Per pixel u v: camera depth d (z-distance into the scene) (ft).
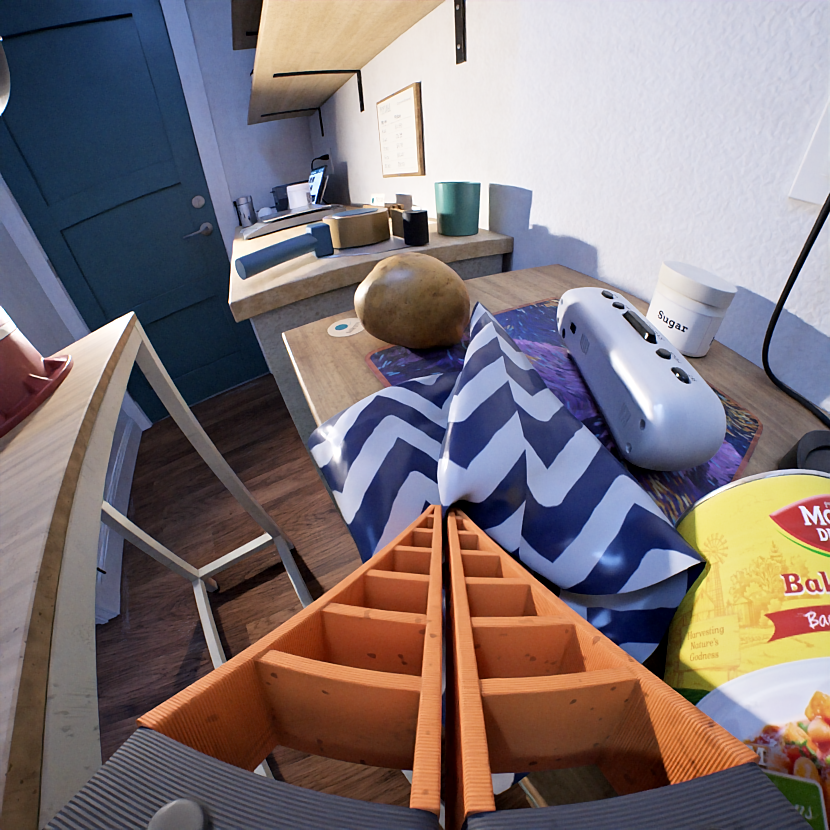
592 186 1.021
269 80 1.708
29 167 1.835
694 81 0.492
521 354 0.507
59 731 0.192
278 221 2.328
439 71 1.285
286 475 4.093
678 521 0.310
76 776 0.173
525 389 0.424
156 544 2.124
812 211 0.424
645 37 0.510
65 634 0.293
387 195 2.556
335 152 3.137
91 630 0.351
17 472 0.464
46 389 0.726
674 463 0.385
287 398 1.512
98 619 2.266
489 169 1.449
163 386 1.567
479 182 1.426
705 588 0.212
